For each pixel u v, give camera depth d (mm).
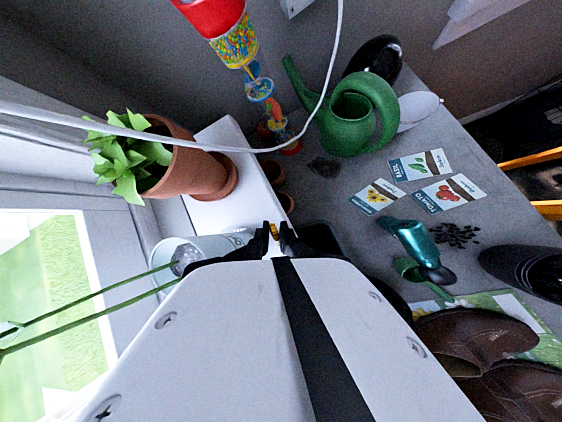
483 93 653
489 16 309
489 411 220
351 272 71
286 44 260
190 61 244
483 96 682
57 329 54
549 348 243
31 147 134
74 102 176
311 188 381
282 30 240
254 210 196
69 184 187
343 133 265
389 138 232
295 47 269
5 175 150
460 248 280
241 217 202
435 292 278
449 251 290
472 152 283
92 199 203
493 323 243
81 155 157
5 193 148
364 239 339
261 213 193
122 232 213
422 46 342
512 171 895
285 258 77
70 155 154
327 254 104
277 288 55
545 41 446
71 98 176
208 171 158
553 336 242
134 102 261
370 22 265
